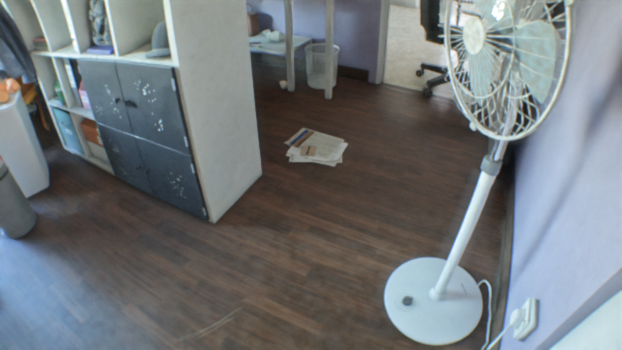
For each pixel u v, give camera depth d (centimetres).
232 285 125.2
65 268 126.7
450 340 102.3
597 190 59.6
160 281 125.4
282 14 264.6
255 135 160.6
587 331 51.7
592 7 82.1
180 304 117.8
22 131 144.8
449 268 103.0
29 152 152.6
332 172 177.3
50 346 97.9
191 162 128.7
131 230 146.3
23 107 152.2
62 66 152.5
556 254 73.9
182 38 101.9
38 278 121.0
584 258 57.4
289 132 208.0
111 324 108.3
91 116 155.7
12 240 137.4
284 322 113.2
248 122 152.1
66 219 150.6
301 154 188.6
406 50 333.4
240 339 107.8
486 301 114.7
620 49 62.0
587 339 50.9
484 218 148.8
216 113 130.2
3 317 105.5
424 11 223.7
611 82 62.7
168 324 110.8
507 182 168.6
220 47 120.0
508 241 129.2
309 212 155.2
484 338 102.8
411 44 351.3
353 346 105.4
